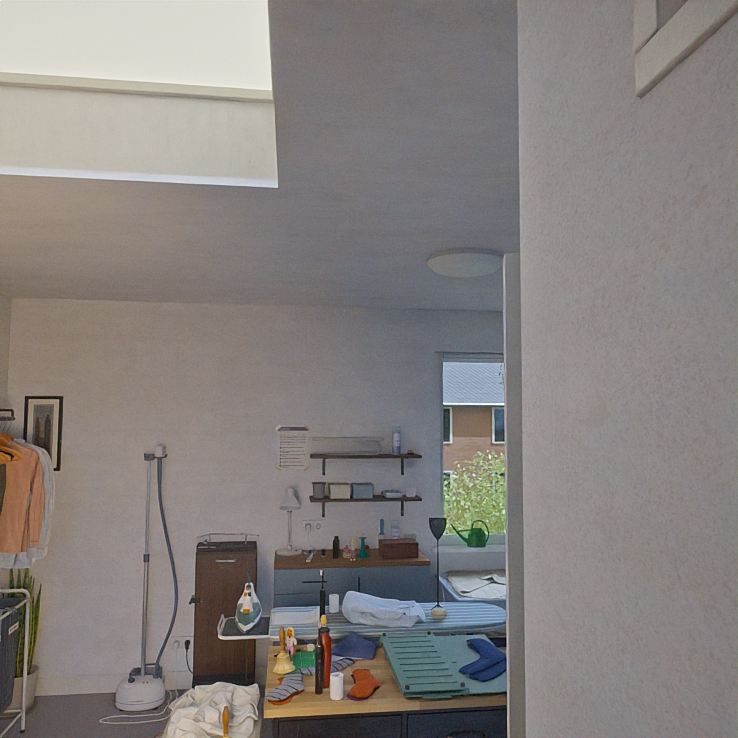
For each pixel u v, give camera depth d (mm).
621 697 588
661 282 534
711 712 464
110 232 2805
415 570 4172
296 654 2607
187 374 4501
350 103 1640
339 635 2809
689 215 498
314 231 2774
